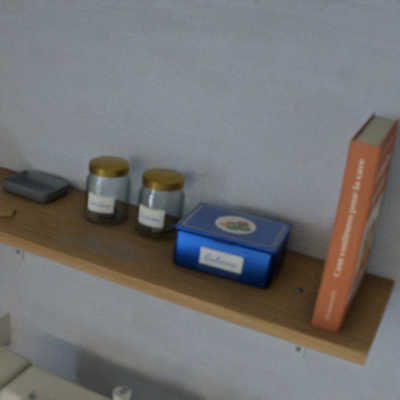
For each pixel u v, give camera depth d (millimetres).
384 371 964
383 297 863
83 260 914
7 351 1137
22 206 1069
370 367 975
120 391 1001
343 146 891
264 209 987
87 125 1102
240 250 863
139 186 1089
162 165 1054
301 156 929
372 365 972
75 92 1093
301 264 942
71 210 1066
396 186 868
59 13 1057
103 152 1104
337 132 889
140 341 1197
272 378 1076
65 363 1318
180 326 1140
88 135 1108
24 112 1162
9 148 1207
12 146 1202
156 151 1051
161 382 1204
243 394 1118
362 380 989
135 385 1240
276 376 1071
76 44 1061
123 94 1047
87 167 1131
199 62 963
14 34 1117
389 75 823
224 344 1104
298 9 859
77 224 1019
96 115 1087
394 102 832
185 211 1060
